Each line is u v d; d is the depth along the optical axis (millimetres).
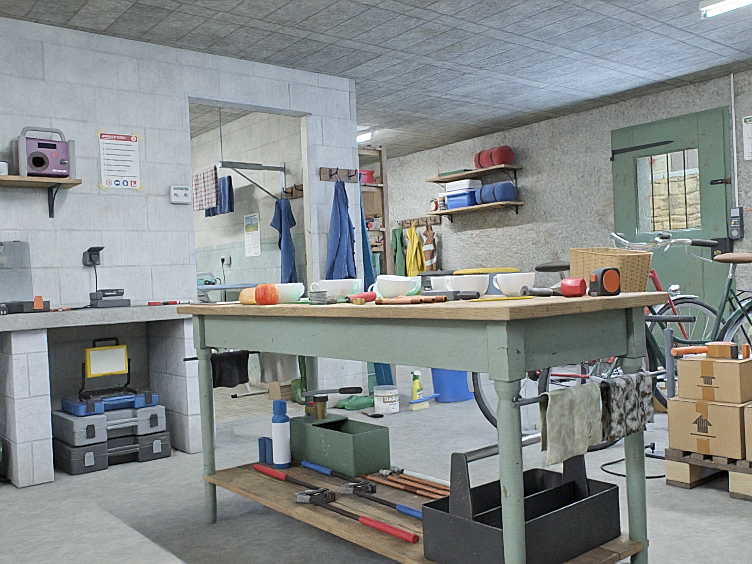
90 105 3964
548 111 6413
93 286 3951
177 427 3853
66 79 3885
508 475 1496
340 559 2235
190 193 4289
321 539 2416
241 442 3973
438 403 4927
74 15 3717
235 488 2445
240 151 6160
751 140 5336
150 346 4101
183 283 4280
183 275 4281
